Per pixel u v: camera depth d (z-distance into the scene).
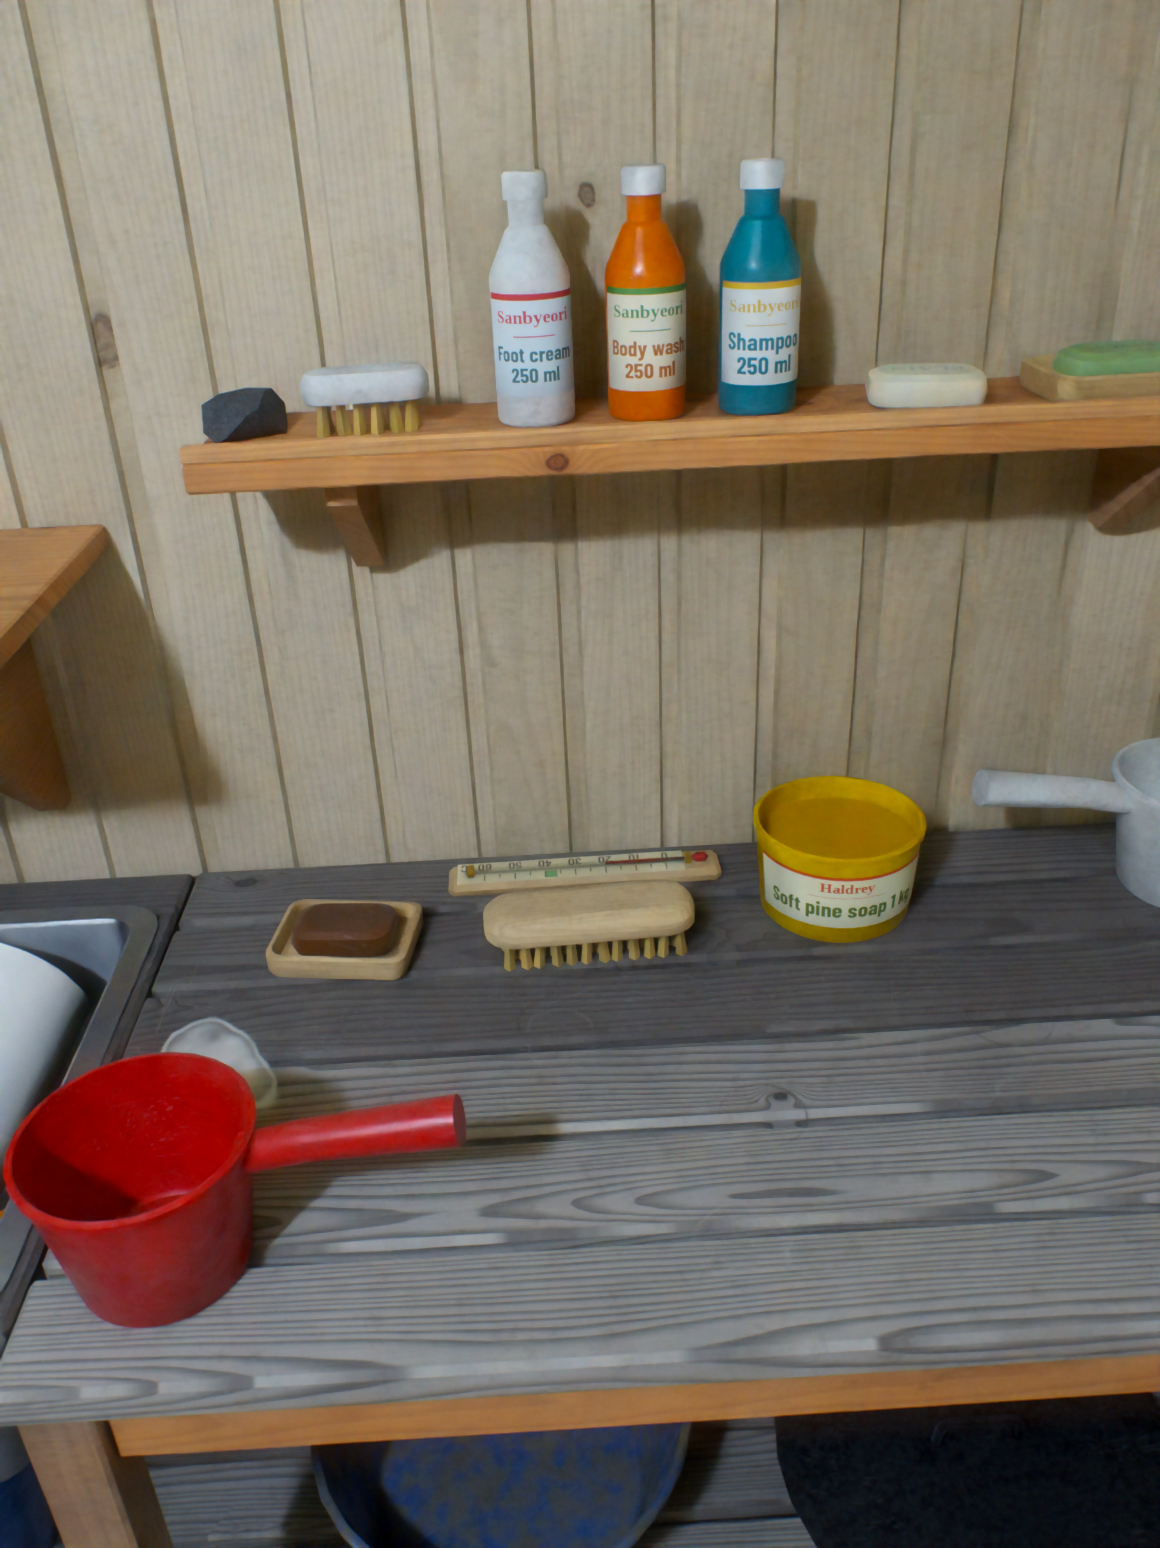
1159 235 0.950
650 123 0.901
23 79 0.873
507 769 1.142
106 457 0.997
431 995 1.000
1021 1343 0.715
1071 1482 1.153
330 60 0.875
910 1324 0.722
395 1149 0.716
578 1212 0.803
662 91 0.898
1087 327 0.979
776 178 0.845
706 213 0.930
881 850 1.035
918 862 1.138
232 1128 0.789
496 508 1.028
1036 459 1.027
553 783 1.151
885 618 1.087
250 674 1.088
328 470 0.858
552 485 1.025
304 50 0.877
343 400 0.886
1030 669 1.115
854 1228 0.796
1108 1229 0.774
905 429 0.862
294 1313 0.745
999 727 1.141
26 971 1.030
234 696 1.098
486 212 0.924
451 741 1.126
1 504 1.011
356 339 0.962
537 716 1.118
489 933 1.009
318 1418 0.765
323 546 1.038
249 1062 0.939
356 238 0.929
